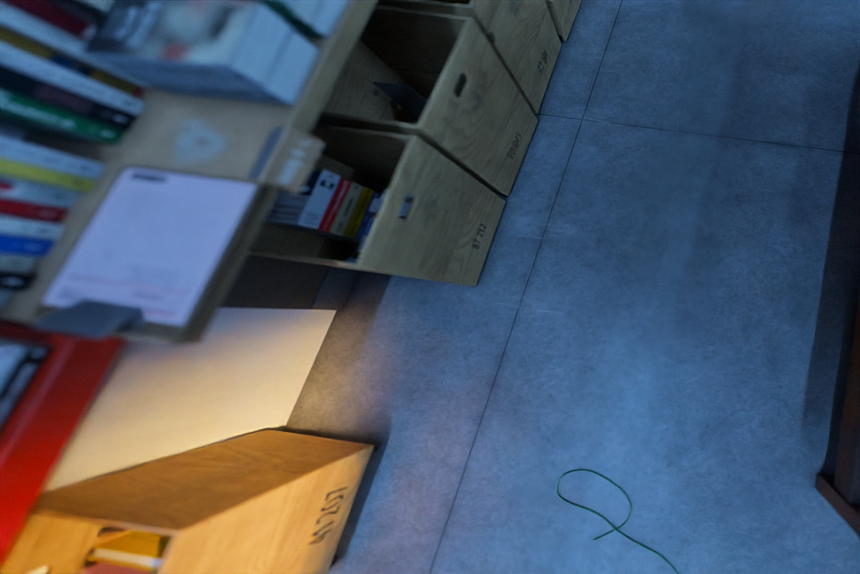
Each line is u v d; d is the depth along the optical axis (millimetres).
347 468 632
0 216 318
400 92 720
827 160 862
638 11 961
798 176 854
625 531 696
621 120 890
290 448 630
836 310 784
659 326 780
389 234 522
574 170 862
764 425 735
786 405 743
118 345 357
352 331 783
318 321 758
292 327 707
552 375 760
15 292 338
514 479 717
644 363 763
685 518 700
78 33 330
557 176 859
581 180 856
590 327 781
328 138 574
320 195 583
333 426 742
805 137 876
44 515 414
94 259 340
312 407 750
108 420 491
